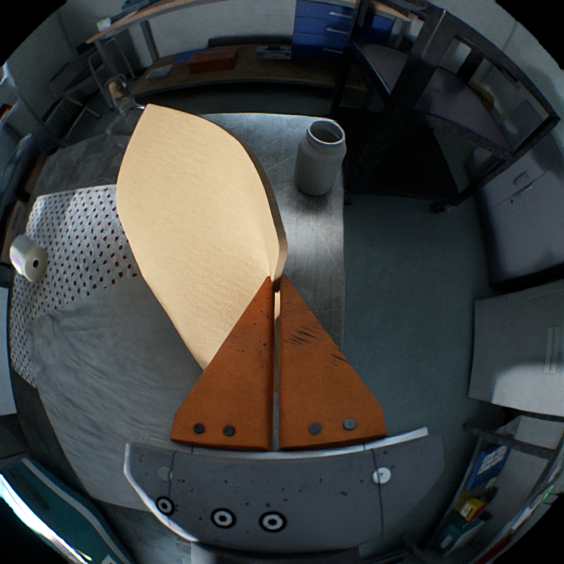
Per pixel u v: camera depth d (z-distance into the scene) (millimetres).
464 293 1095
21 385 200
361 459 57
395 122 539
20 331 216
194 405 87
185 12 772
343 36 738
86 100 1280
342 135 195
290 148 285
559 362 365
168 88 1116
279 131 290
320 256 260
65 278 237
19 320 219
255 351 109
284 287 146
